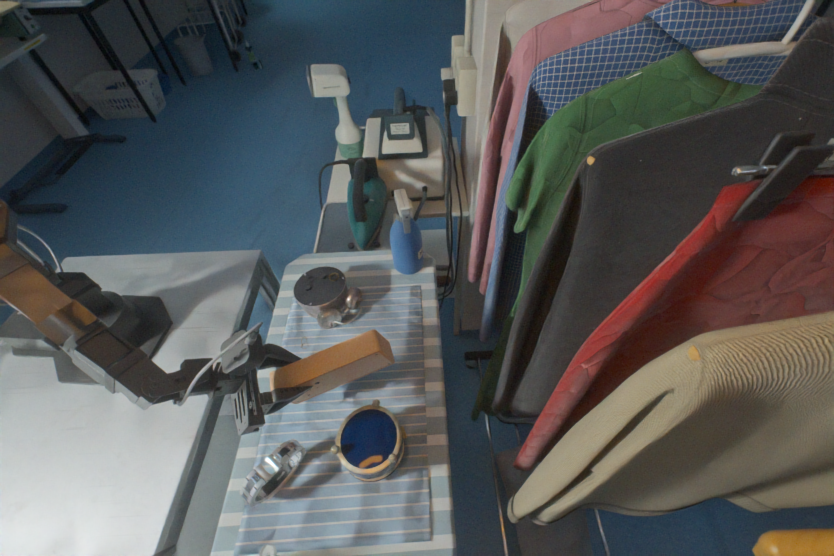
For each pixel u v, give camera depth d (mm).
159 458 636
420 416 702
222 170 2733
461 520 1356
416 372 758
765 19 424
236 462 659
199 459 669
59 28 3011
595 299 488
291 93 3492
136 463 631
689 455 391
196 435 661
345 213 1115
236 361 481
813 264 314
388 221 1091
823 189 247
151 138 3021
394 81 3628
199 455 670
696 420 274
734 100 398
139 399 471
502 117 621
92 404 696
